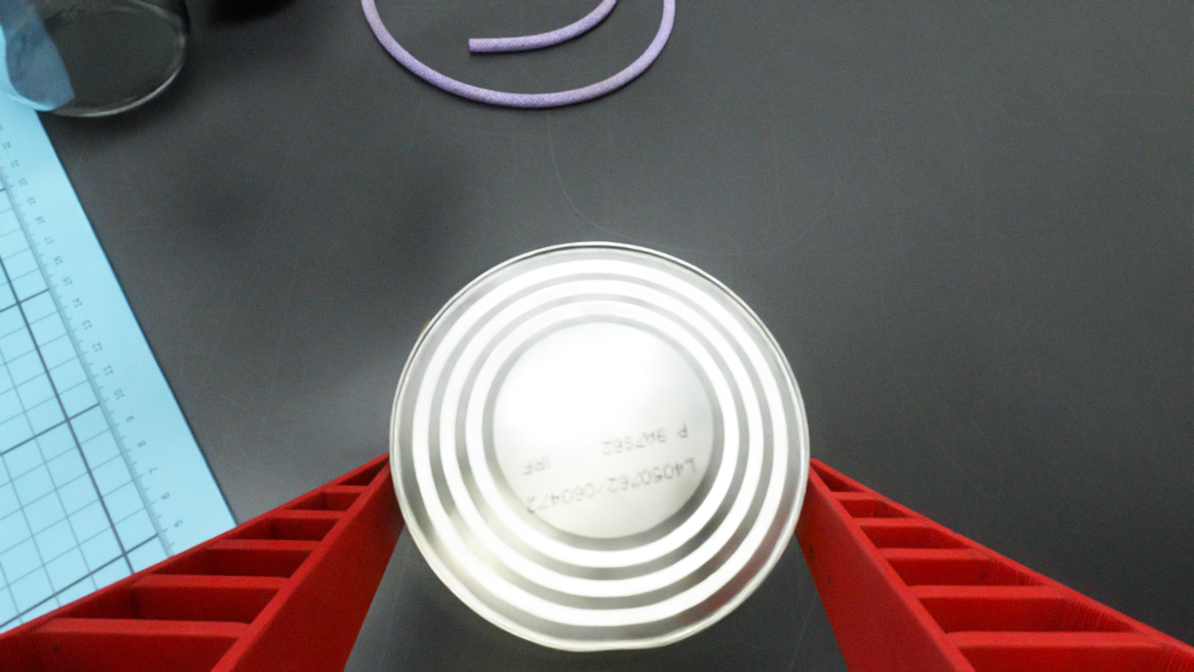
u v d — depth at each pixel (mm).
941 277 256
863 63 300
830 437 225
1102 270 265
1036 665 72
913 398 234
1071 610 80
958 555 89
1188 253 273
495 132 265
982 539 215
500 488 109
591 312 124
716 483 113
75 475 195
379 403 215
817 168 273
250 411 210
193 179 243
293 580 81
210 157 247
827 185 269
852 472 221
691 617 104
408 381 115
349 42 277
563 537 107
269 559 89
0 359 207
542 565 105
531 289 125
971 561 89
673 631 103
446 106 268
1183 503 227
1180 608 212
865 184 272
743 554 108
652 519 109
